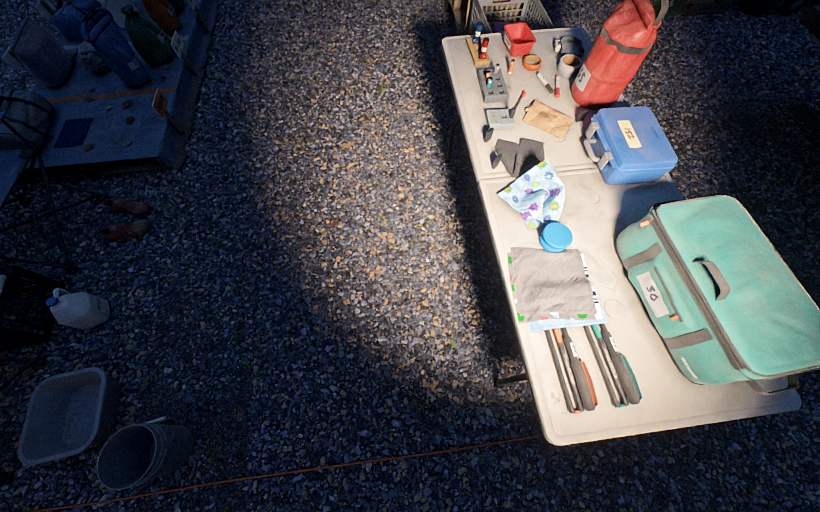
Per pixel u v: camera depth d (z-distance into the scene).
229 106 2.517
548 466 1.507
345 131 2.413
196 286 1.893
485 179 1.310
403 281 1.898
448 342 1.748
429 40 2.869
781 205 2.124
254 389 1.651
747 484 1.477
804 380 1.661
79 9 2.558
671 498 1.458
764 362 0.786
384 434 1.564
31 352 1.730
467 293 1.866
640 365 0.994
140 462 1.460
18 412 1.604
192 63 2.647
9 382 1.555
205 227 2.059
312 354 1.721
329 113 2.495
